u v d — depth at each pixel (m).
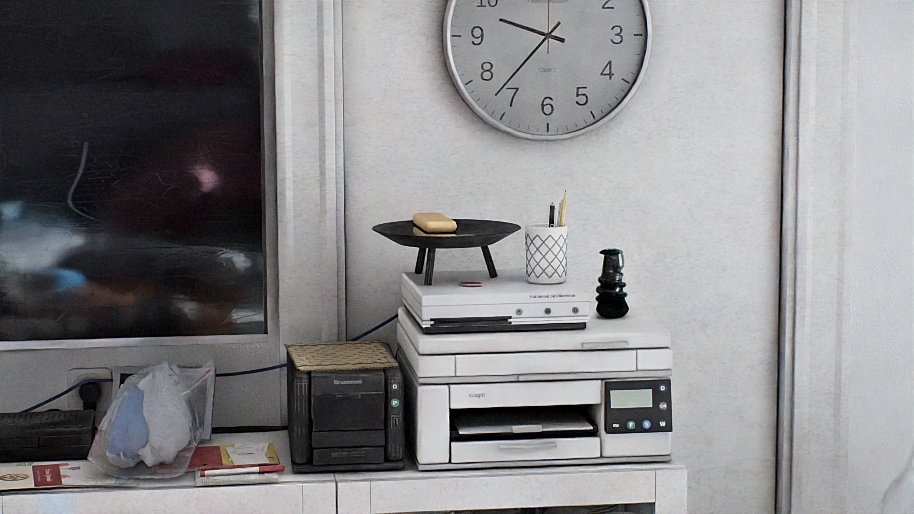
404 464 3.104
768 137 3.547
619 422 3.112
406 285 3.294
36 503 2.975
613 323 3.207
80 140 3.182
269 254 3.413
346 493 3.040
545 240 3.187
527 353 3.093
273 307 3.427
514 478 3.076
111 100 3.172
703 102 3.521
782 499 3.613
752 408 3.615
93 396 3.370
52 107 3.162
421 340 3.068
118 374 3.354
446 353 3.079
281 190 3.381
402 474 3.084
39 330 3.253
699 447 3.611
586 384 3.112
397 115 3.446
